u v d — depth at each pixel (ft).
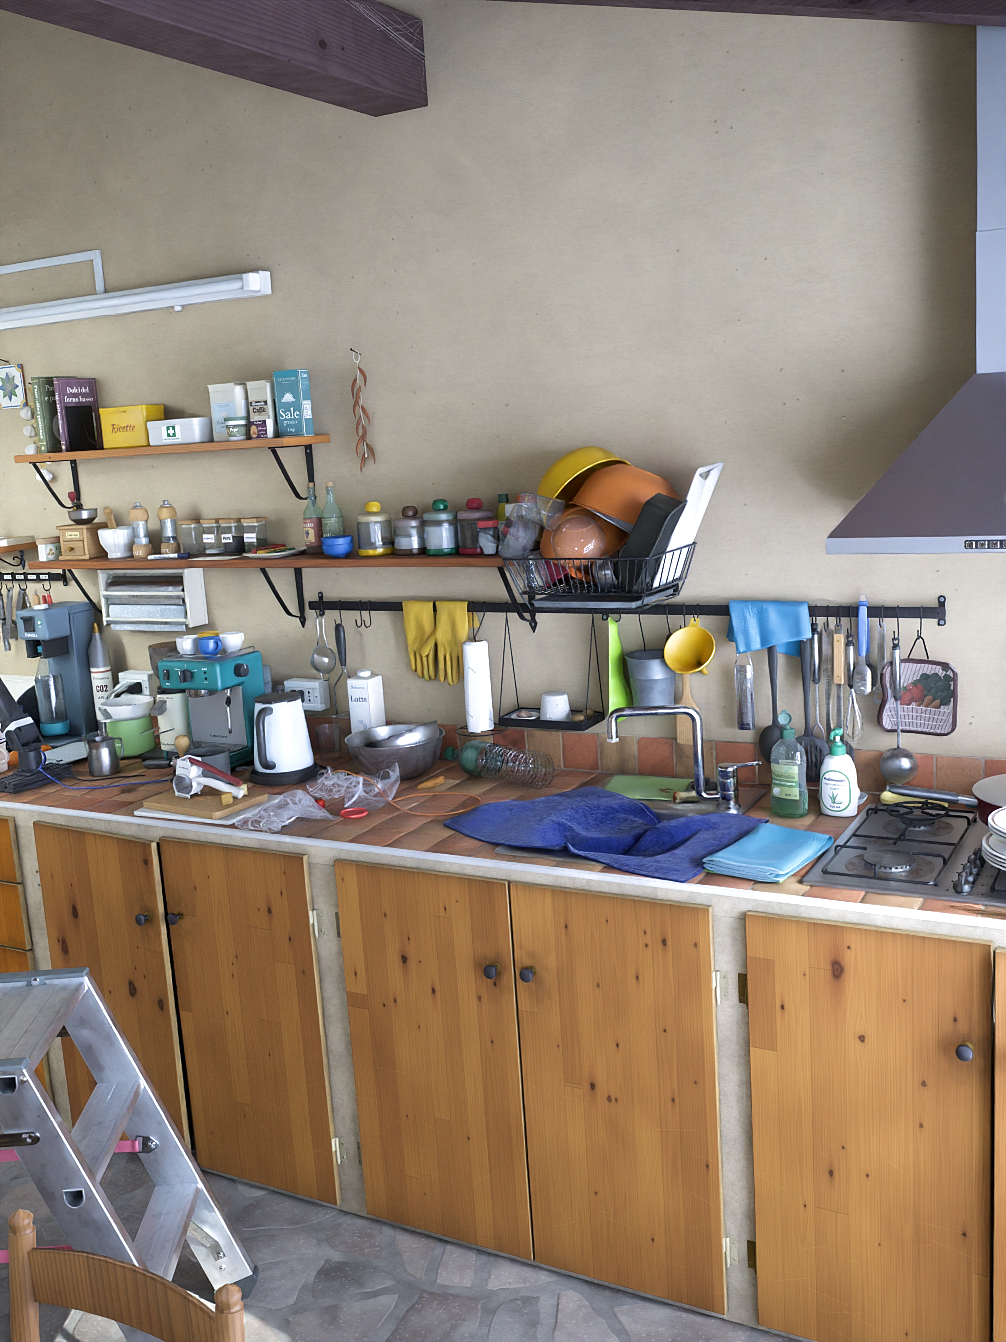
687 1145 8.507
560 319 10.370
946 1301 7.840
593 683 10.851
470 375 10.854
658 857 8.654
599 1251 9.011
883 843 8.658
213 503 12.440
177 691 12.322
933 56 8.714
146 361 12.502
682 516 9.469
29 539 13.512
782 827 8.840
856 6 7.940
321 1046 9.899
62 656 13.213
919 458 8.131
